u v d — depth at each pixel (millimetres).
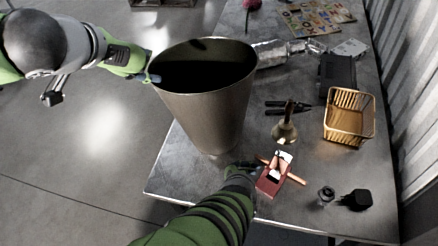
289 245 1244
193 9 3084
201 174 747
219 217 263
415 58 685
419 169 601
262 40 1106
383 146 737
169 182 742
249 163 690
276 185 684
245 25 1175
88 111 2212
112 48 379
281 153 699
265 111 855
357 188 642
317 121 818
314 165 727
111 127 2071
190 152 797
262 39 1111
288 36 1105
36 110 2301
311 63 986
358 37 1058
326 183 690
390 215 616
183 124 669
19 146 2052
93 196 1709
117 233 1540
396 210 621
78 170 1849
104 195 1707
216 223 244
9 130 2183
